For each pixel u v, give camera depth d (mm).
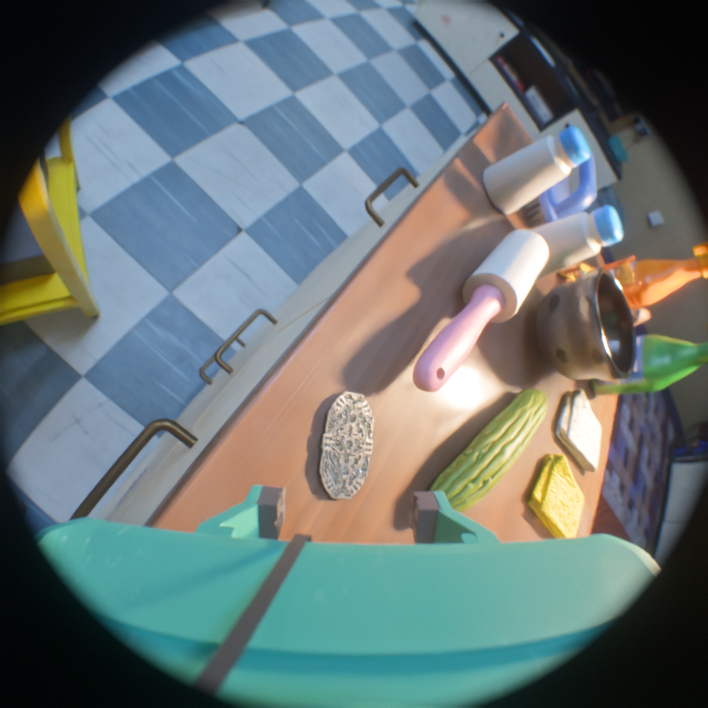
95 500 213
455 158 349
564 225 325
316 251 1112
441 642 65
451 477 237
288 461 196
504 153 415
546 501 311
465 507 231
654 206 2068
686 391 2969
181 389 824
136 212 823
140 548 86
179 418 672
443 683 56
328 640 65
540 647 63
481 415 297
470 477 235
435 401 269
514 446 255
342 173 1232
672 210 1996
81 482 668
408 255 279
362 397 225
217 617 68
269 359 288
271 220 1039
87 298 611
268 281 1001
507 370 330
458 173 344
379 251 263
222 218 953
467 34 1629
